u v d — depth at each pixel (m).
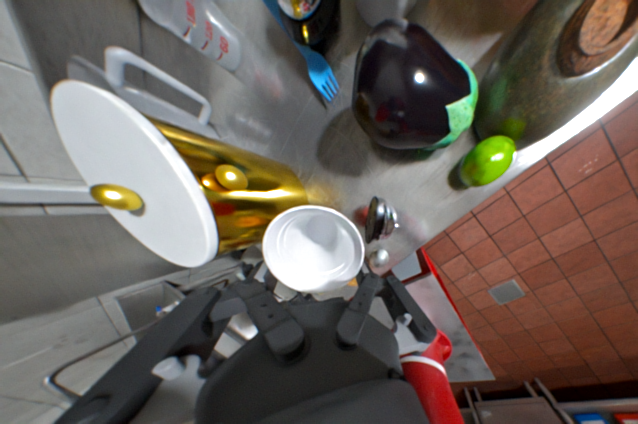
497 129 0.161
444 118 0.146
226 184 0.140
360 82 0.129
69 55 0.207
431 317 0.384
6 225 0.278
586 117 0.161
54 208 0.306
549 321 1.126
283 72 0.209
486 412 1.468
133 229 0.168
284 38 0.193
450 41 0.161
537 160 0.185
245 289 0.081
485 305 1.202
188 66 0.236
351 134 0.222
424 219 0.250
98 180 0.143
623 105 0.619
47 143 0.252
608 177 0.720
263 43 0.200
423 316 0.087
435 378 0.305
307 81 0.207
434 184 0.224
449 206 0.232
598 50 0.104
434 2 0.152
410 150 0.213
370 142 0.220
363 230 0.288
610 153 0.685
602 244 0.840
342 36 0.179
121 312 0.595
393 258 0.299
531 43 0.120
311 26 0.168
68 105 0.111
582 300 1.000
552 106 0.129
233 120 0.256
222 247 0.170
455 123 0.151
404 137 0.158
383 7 0.149
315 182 0.269
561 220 0.838
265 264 0.106
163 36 0.226
